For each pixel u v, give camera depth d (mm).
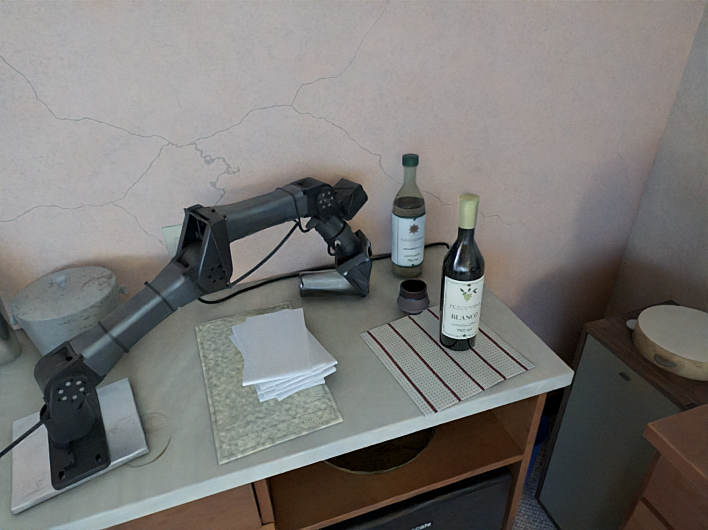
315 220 940
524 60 1059
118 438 737
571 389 1225
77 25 781
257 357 836
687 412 872
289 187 864
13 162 851
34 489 670
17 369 901
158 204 968
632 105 1216
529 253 1372
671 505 856
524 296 1460
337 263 984
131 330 716
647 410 1003
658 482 874
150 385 849
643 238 1422
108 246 980
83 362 682
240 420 767
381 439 759
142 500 662
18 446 733
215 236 738
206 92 890
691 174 1242
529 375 830
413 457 992
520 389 809
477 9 969
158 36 822
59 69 803
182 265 773
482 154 1150
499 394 799
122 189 931
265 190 1024
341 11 892
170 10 809
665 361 973
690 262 1294
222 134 937
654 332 1018
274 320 940
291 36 887
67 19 773
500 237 1306
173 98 878
